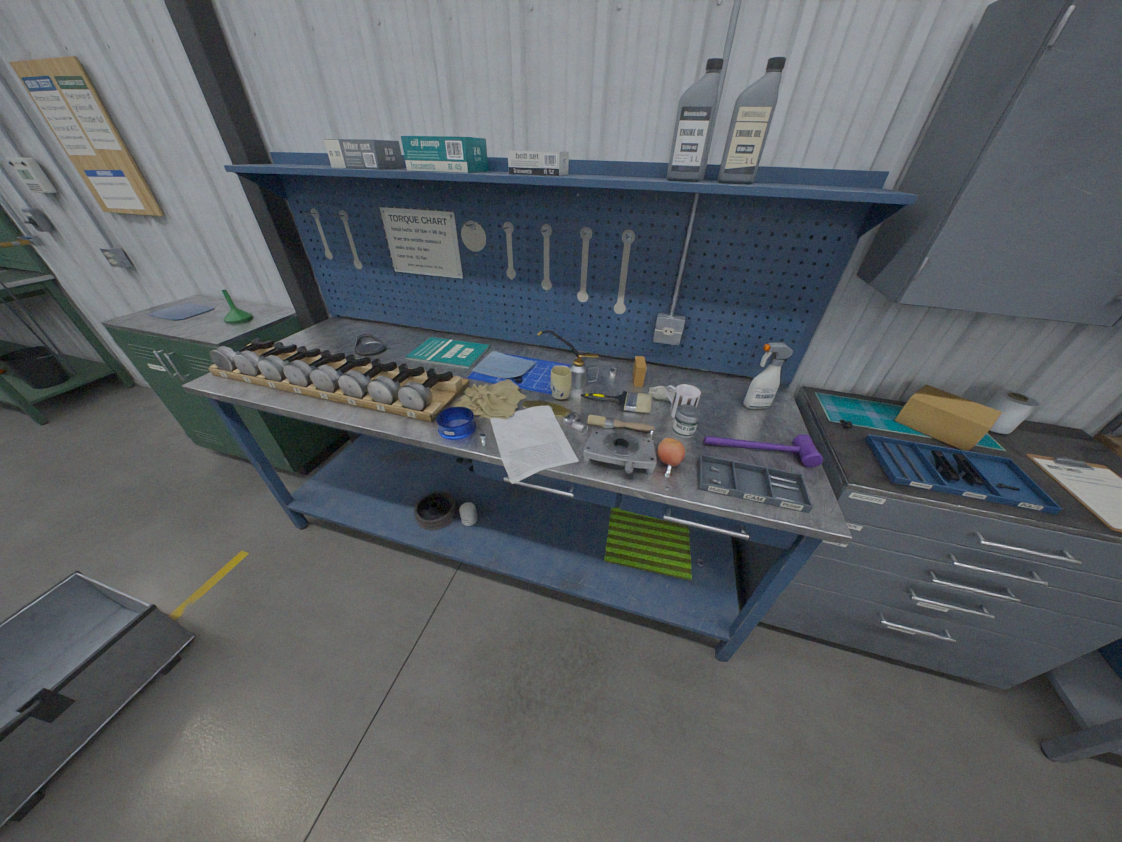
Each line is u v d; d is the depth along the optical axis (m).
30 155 1.875
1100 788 1.137
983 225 0.793
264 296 1.972
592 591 1.439
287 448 2.012
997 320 1.134
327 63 1.250
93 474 2.141
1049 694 1.346
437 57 1.138
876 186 1.000
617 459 0.973
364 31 1.151
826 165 1.038
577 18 1.009
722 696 1.329
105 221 1.988
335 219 1.533
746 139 0.907
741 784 1.140
